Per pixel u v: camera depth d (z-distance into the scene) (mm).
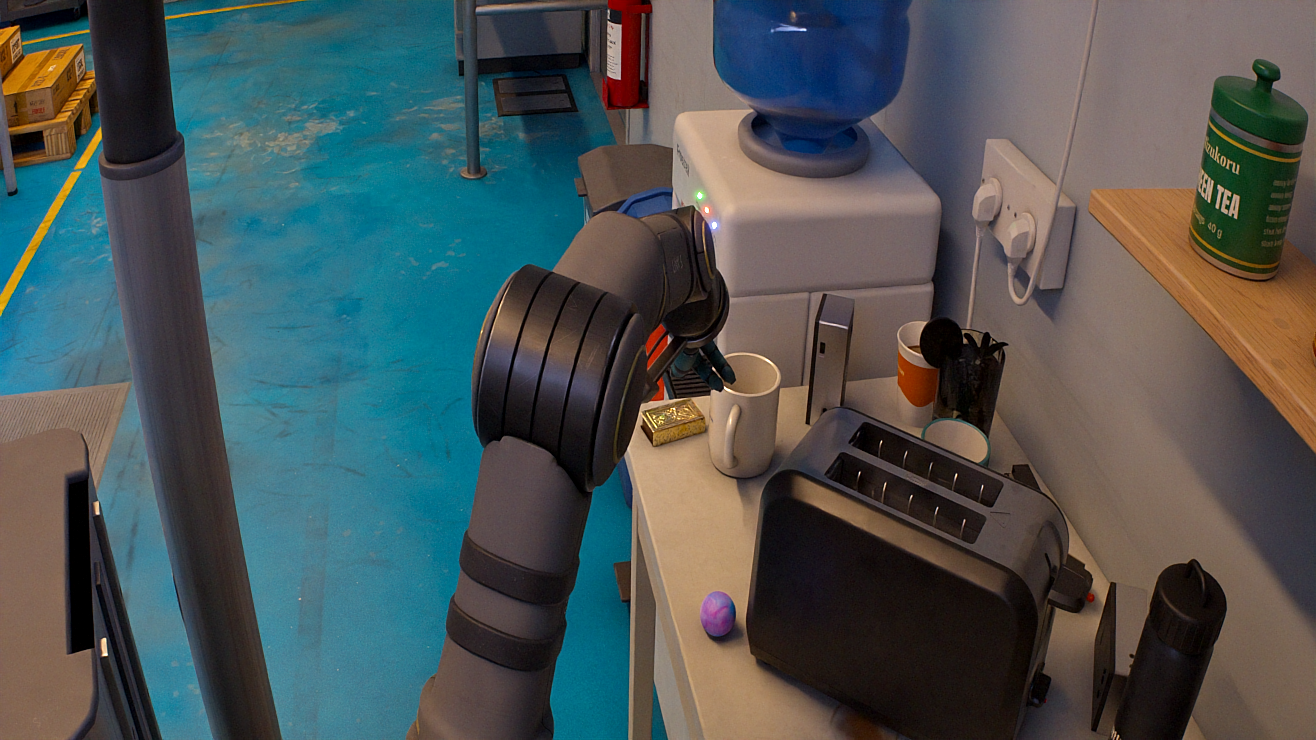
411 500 2479
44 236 3498
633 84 3511
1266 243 723
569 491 584
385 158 4013
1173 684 789
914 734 927
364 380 2853
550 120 4338
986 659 860
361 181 3847
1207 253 753
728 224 1326
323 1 5768
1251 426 874
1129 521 1082
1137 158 1028
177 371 578
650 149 2801
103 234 3507
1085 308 1151
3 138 3680
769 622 984
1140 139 1019
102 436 2594
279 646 2096
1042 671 951
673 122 3211
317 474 2535
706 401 1360
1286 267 761
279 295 3193
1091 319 1140
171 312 564
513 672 588
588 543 2393
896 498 945
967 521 908
